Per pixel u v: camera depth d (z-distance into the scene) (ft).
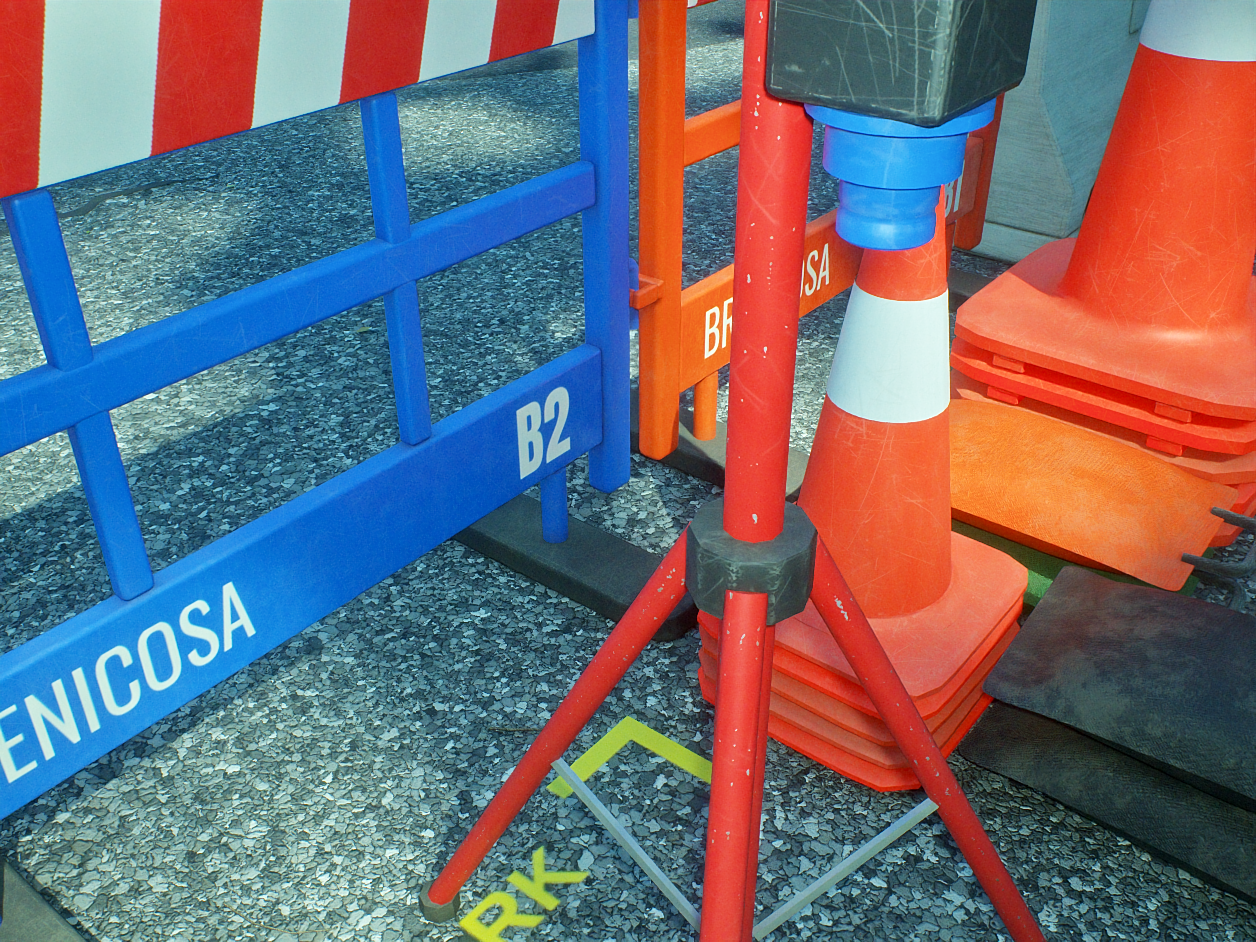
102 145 2.808
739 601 1.982
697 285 5.123
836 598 2.174
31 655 3.127
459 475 4.208
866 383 3.520
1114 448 4.531
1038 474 4.363
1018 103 7.102
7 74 2.591
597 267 4.469
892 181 1.532
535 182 4.066
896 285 3.384
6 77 2.591
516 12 3.698
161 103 2.888
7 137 2.634
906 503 3.652
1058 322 5.101
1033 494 4.314
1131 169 4.771
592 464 4.956
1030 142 7.154
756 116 1.653
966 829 2.707
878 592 3.767
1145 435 4.903
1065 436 4.583
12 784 3.188
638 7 4.175
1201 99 4.520
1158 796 3.513
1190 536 4.277
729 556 1.986
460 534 5.011
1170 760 3.362
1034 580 4.453
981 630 3.825
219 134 3.038
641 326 4.923
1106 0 7.422
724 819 2.007
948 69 1.386
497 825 3.029
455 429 4.119
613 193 4.335
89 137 2.777
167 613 3.405
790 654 3.870
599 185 4.298
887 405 3.518
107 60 2.751
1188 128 4.576
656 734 4.103
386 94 3.433
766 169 1.685
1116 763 3.608
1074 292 5.148
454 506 4.243
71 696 3.243
